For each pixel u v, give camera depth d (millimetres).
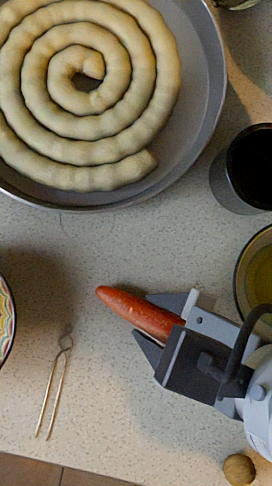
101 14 649
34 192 647
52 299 629
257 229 646
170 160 656
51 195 647
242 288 616
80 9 651
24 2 650
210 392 400
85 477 1284
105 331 623
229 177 554
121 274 635
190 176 656
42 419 606
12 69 638
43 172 616
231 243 642
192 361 399
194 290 549
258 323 607
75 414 607
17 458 1290
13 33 646
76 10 653
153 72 643
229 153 558
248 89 676
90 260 637
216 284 634
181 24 687
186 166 608
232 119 669
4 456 1290
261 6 695
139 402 610
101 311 627
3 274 633
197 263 638
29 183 649
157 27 648
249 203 550
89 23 649
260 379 415
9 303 570
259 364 429
